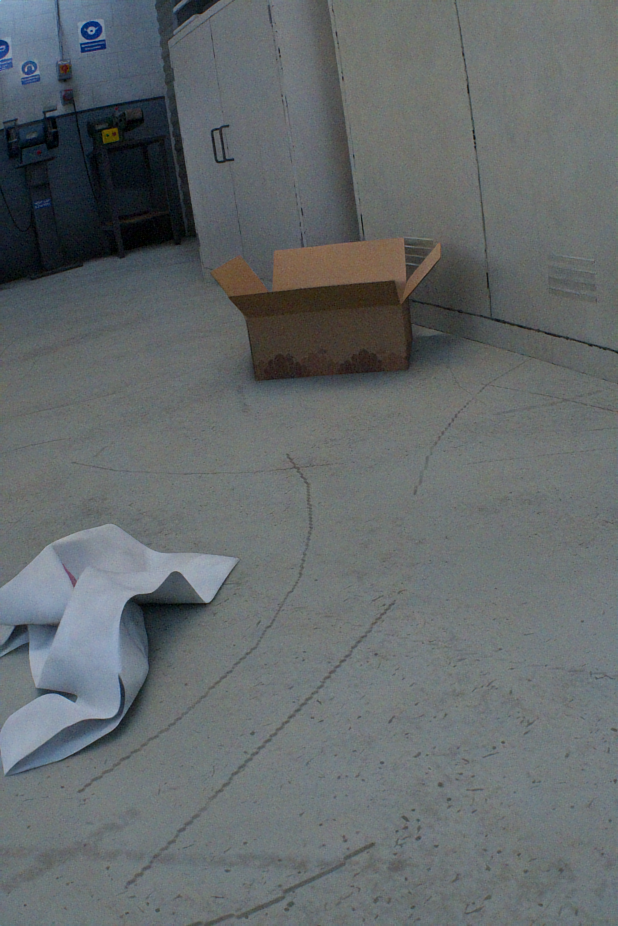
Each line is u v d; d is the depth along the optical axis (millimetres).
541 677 577
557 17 963
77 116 4383
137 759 545
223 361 1621
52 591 689
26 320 2724
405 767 510
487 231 1355
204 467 1081
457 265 1481
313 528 870
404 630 667
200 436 1203
